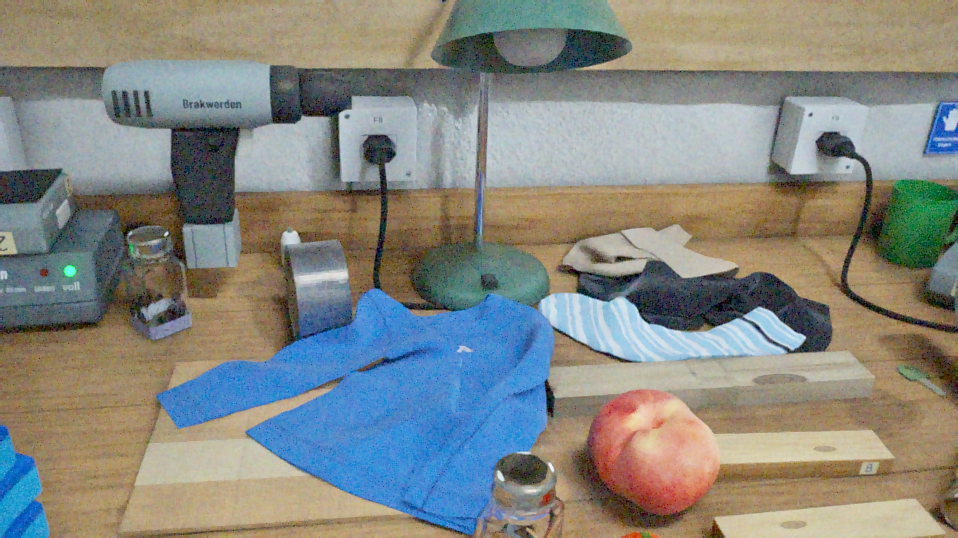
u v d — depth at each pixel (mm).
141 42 816
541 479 478
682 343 801
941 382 775
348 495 597
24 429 654
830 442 658
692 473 557
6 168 835
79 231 811
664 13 890
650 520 595
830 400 740
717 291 840
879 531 571
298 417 672
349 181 903
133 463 624
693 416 586
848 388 738
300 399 698
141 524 563
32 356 746
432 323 826
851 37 939
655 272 878
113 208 903
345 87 759
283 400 696
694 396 713
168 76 720
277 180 945
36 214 746
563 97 956
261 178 942
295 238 902
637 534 524
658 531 585
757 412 719
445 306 852
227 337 789
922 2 934
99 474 612
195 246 794
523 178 993
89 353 754
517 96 947
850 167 1000
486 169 889
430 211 967
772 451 645
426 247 989
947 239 1023
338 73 903
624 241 973
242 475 611
